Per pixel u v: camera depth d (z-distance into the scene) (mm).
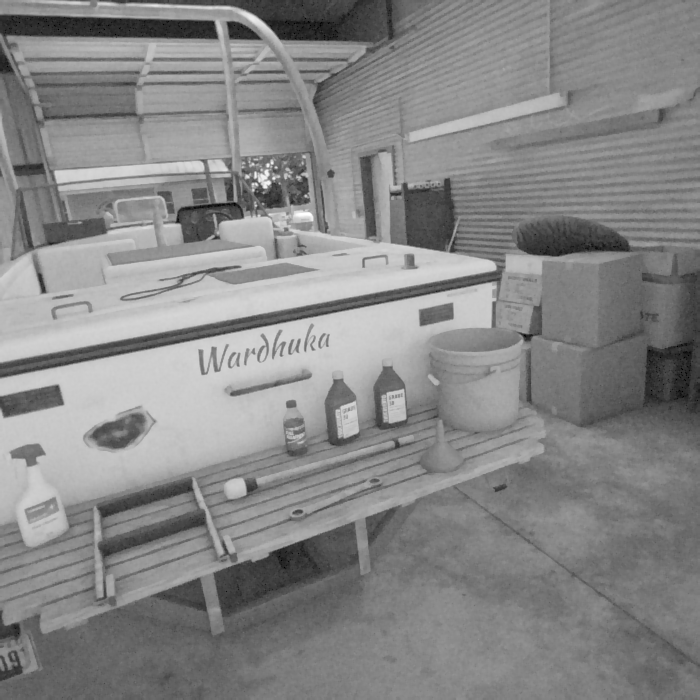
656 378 3660
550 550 2339
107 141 7838
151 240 4469
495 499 2750
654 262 3547
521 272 3949
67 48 5663
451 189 6121
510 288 3985
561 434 3355
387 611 2094
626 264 3308
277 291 1737
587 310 3288
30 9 3216
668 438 3175
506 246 5482
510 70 4974
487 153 5476
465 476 1526
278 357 1766
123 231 4370
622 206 4215
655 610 1971
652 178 3939
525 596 2098
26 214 4279
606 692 1683
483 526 2546
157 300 1734
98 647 2064
